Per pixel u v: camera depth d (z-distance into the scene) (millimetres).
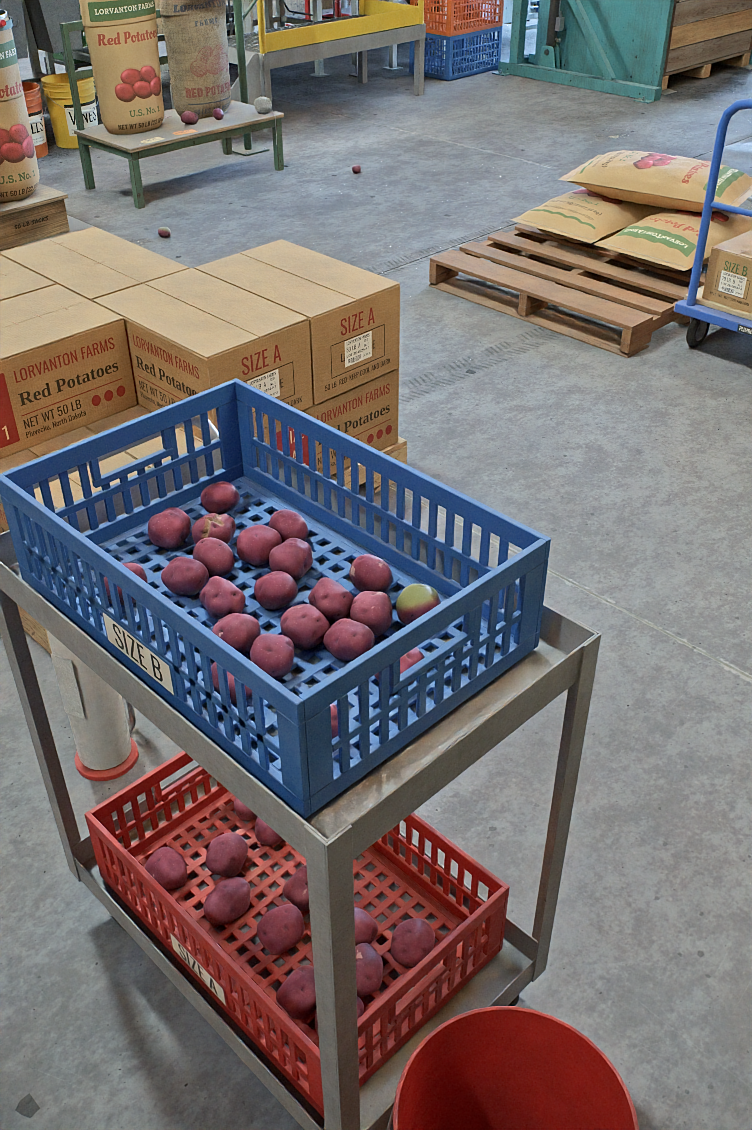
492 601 1188
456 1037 1405
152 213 5242
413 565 1430
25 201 4480
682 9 7051
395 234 4960
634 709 2366
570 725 1389
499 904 1625
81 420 2672
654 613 2649
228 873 1816
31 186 4480
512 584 1204
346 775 1124
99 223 5124
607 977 1830
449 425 3445
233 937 1758
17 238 4500
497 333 4034
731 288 3685
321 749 1066
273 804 1077
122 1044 1738
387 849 1857
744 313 3675
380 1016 1480
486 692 1272
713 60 7591
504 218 5136
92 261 2949
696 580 2754
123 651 1277
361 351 2806
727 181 4231
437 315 4179
